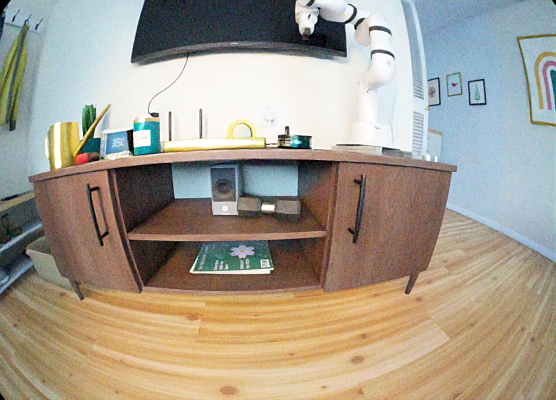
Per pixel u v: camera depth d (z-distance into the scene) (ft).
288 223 1.794
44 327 0.845
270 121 2.504
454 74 4.599
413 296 2.115
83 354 0.904
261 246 2.495
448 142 5.830
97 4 1.208
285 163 2.668
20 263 1.293
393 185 1.529
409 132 2.813
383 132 1.857
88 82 1.806
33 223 1.830
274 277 1.935
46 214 1.116
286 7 1.823
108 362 0.983
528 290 1.305
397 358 1.302
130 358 1.138
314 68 2.359
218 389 1.094
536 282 1.326
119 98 2.050
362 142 1.930
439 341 1.332
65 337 0.943
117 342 1.250
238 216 1.945
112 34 1.622
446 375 0.921
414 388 0.935
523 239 2.701
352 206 1.529
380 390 1.023
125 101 2.088
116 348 1.176
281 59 2.269
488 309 1.446
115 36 1.656
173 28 1.706
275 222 1.812
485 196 4.321
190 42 1.830
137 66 1.955
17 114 1.148
